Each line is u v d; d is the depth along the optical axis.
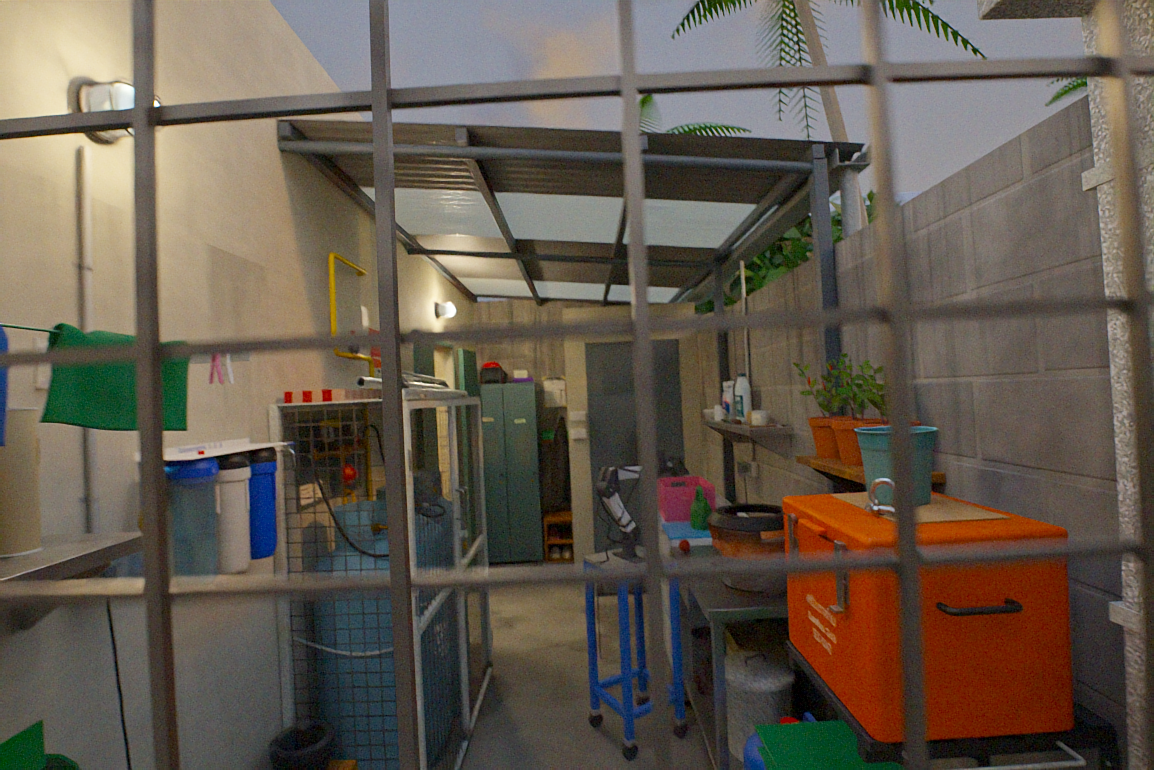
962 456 1.345
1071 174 1.001
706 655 2.591
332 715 1.920
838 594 1.030
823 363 1.973
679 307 4.409
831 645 1.101
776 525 2.049
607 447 4.396
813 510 1.185
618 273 4.287
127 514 1.264
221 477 1.467
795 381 2.396
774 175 2.297
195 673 1.453
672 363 4.401
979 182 1.239
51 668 1.055
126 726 1.221
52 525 1.078
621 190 2.546
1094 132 0.857
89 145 1.202
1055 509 1.075
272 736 1.785
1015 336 1.159
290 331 2.044
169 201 1.446
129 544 1.005
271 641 1.815
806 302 2.238
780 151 2.071
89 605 1.150
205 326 1.571
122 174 1.292
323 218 2.358
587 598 2.648
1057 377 1.057
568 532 5.568
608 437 4.398
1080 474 1.015
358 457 2.596
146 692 1.285
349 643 1.861
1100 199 0.855
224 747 1.548
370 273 2.876
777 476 2.679
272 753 1.636
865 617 0.958
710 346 3.932
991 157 1.197
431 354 3.636
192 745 1.423
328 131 2.097
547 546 5.266
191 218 1.530
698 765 2.332
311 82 2.292
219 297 1.640
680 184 2.454
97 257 1.215
